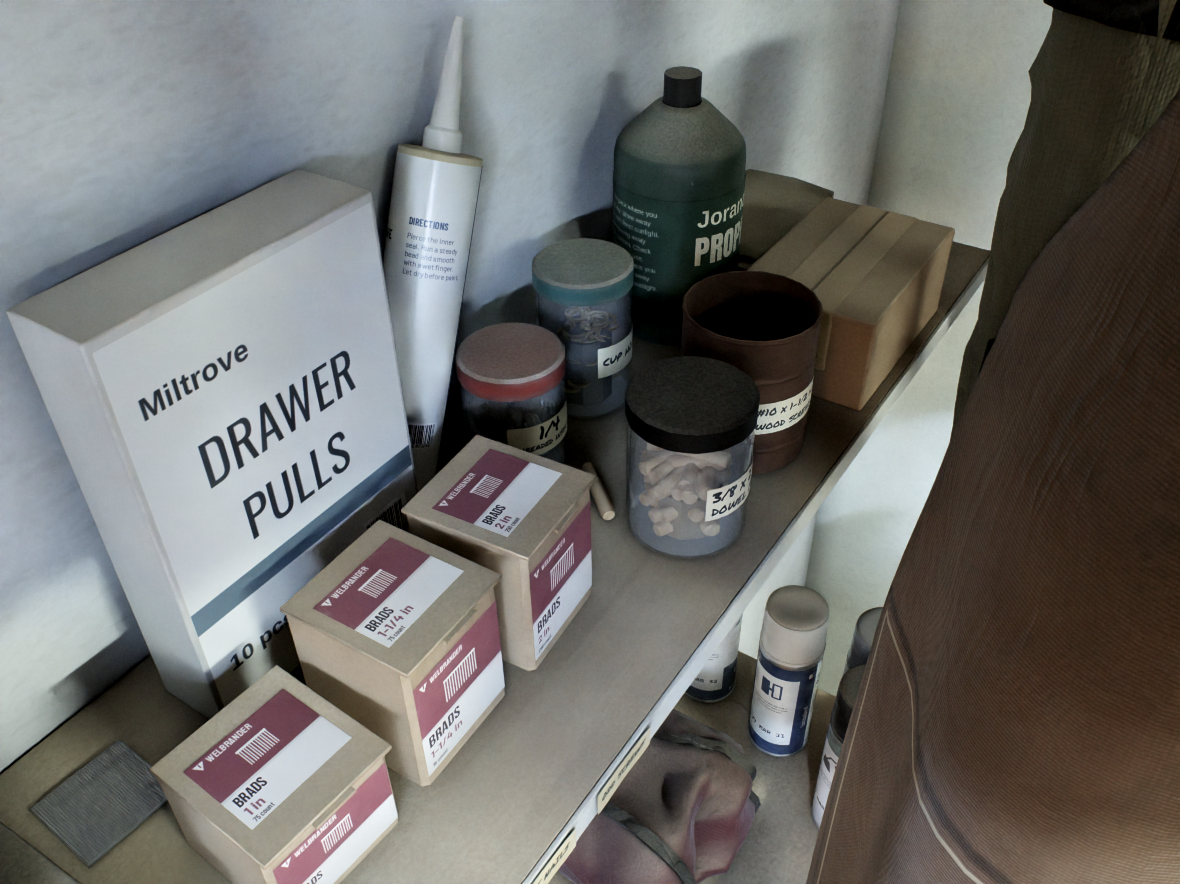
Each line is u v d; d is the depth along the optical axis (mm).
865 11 1184
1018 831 296
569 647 582
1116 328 254
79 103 443
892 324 743
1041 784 284
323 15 536
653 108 742
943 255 808
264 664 547
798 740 1104
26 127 427
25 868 382
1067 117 344
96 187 463
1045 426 280
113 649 562
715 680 1149
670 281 780
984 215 1354
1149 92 320
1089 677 262
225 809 439
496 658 533
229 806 440
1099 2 317
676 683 562
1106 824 275
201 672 513
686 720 1049
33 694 527
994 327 404
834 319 717
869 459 1671
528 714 547
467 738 535
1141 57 316
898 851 356
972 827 311
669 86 729
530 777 518
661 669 569
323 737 466
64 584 520
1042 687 275
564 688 560
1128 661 252
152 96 471
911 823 345
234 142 517
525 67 693
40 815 504
